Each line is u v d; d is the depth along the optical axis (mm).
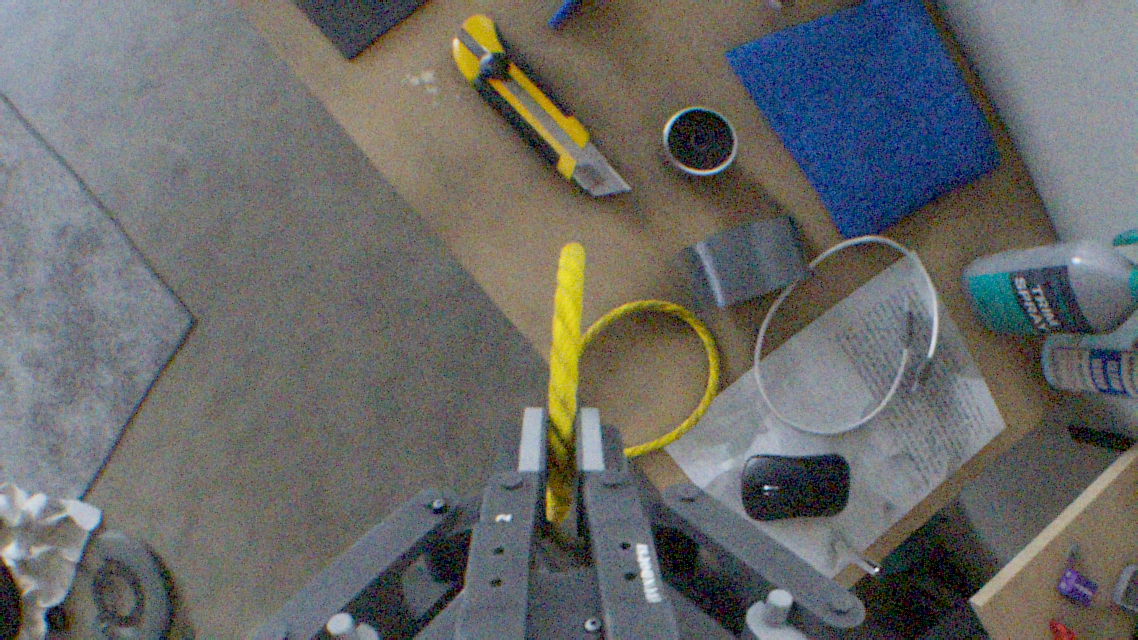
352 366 979
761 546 135
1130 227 437
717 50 343
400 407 1058
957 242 486
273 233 787
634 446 467
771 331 467
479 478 1189
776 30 348
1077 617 637
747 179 403
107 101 482
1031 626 612
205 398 855
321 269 866
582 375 427
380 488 1106
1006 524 1199
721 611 145
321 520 1074
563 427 155
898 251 472
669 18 318
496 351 1093
